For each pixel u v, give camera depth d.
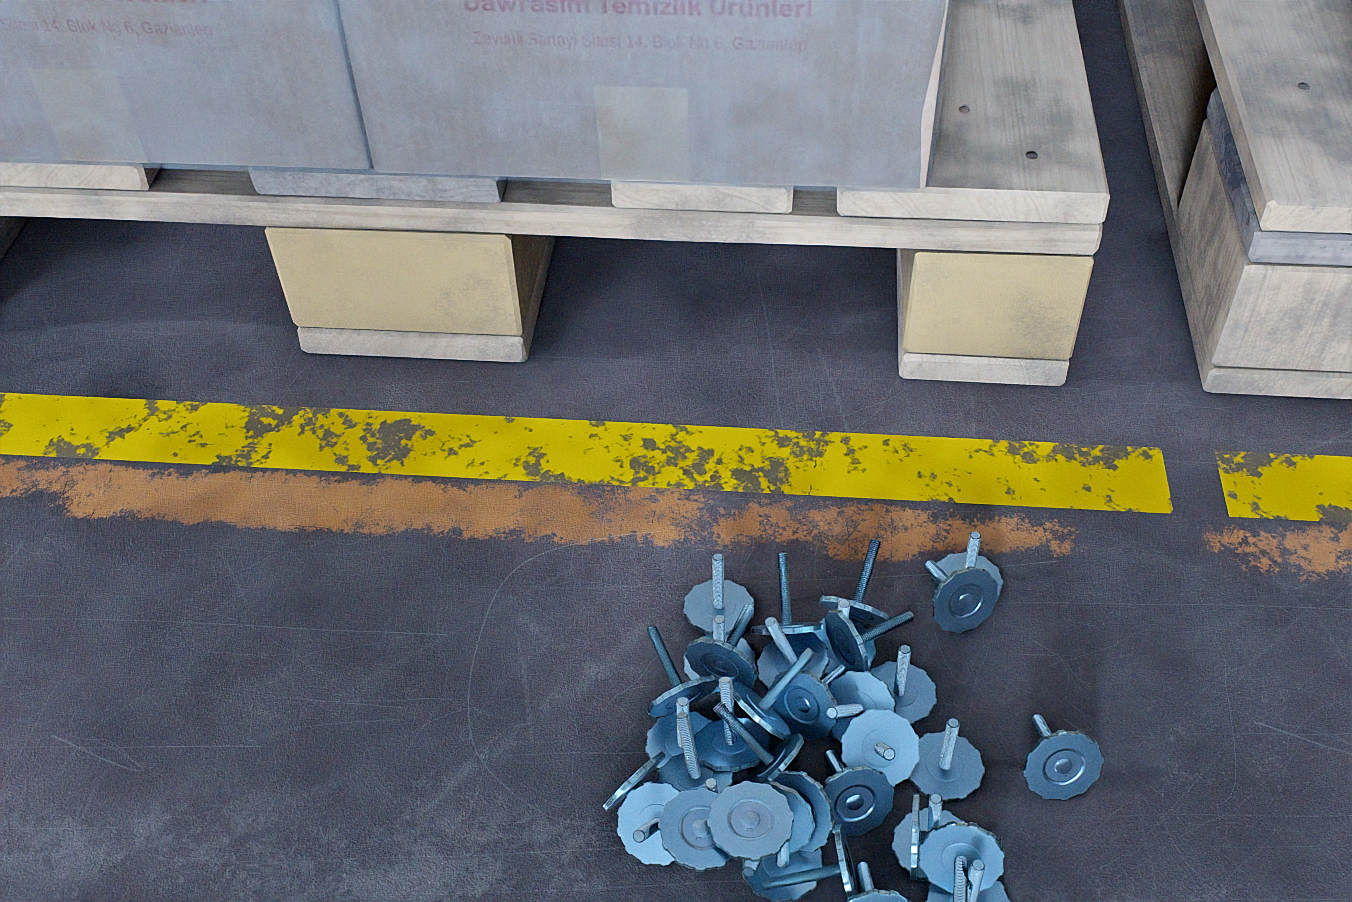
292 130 0.764
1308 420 0.833
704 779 0.665
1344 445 0.818
